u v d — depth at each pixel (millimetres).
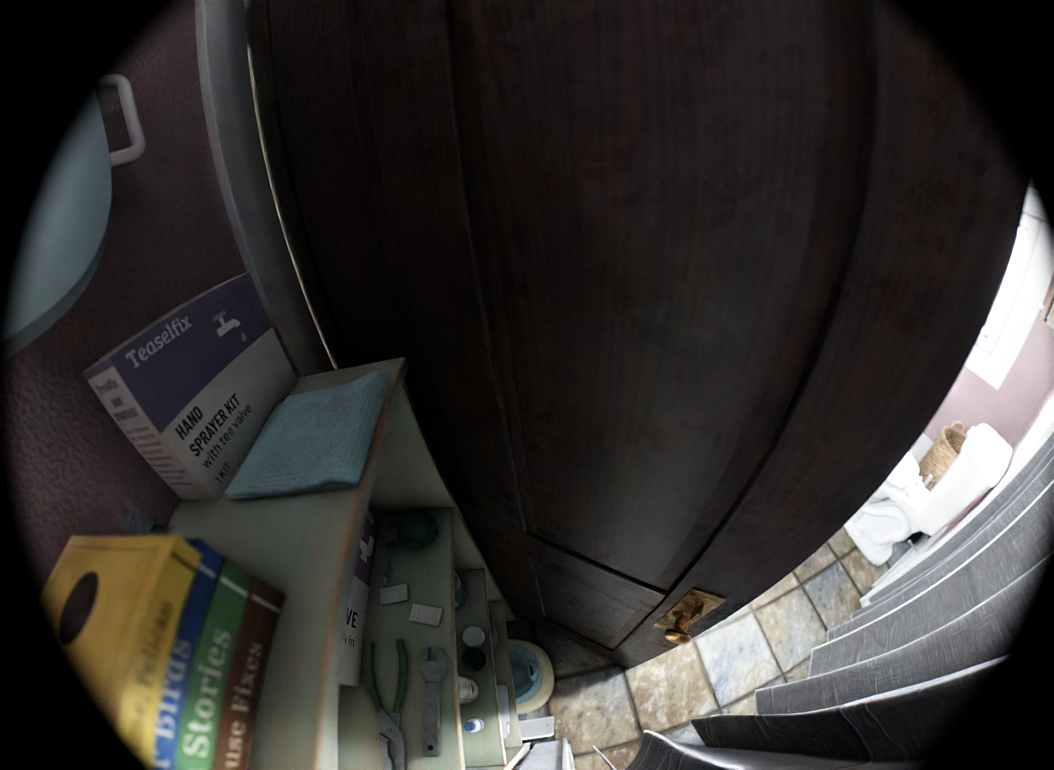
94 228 75
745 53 79
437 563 444
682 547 318
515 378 304
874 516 992
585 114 141
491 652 544
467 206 220
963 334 77
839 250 114
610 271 195
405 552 460
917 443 1181
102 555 55
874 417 136
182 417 167
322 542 171
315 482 203
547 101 144
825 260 121
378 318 382
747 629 906
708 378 198
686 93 108
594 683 856
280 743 67
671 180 142
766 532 236
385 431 278
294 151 284
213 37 126
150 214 158
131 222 136
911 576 483
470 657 529
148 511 157
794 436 179
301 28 157
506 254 228
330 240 347
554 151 164
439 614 372
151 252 171
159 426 142
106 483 116
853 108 69
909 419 119
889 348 114
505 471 420
